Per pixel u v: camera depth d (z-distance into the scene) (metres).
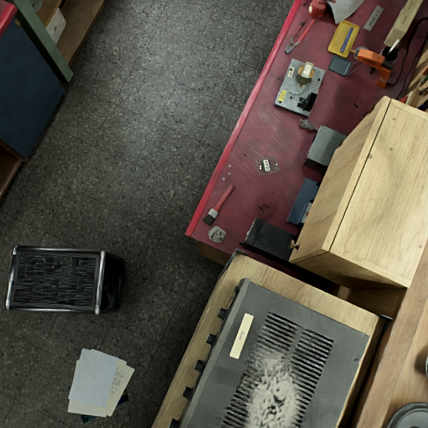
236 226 1.702
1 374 2.393
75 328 2.443
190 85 2.714
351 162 1.091
